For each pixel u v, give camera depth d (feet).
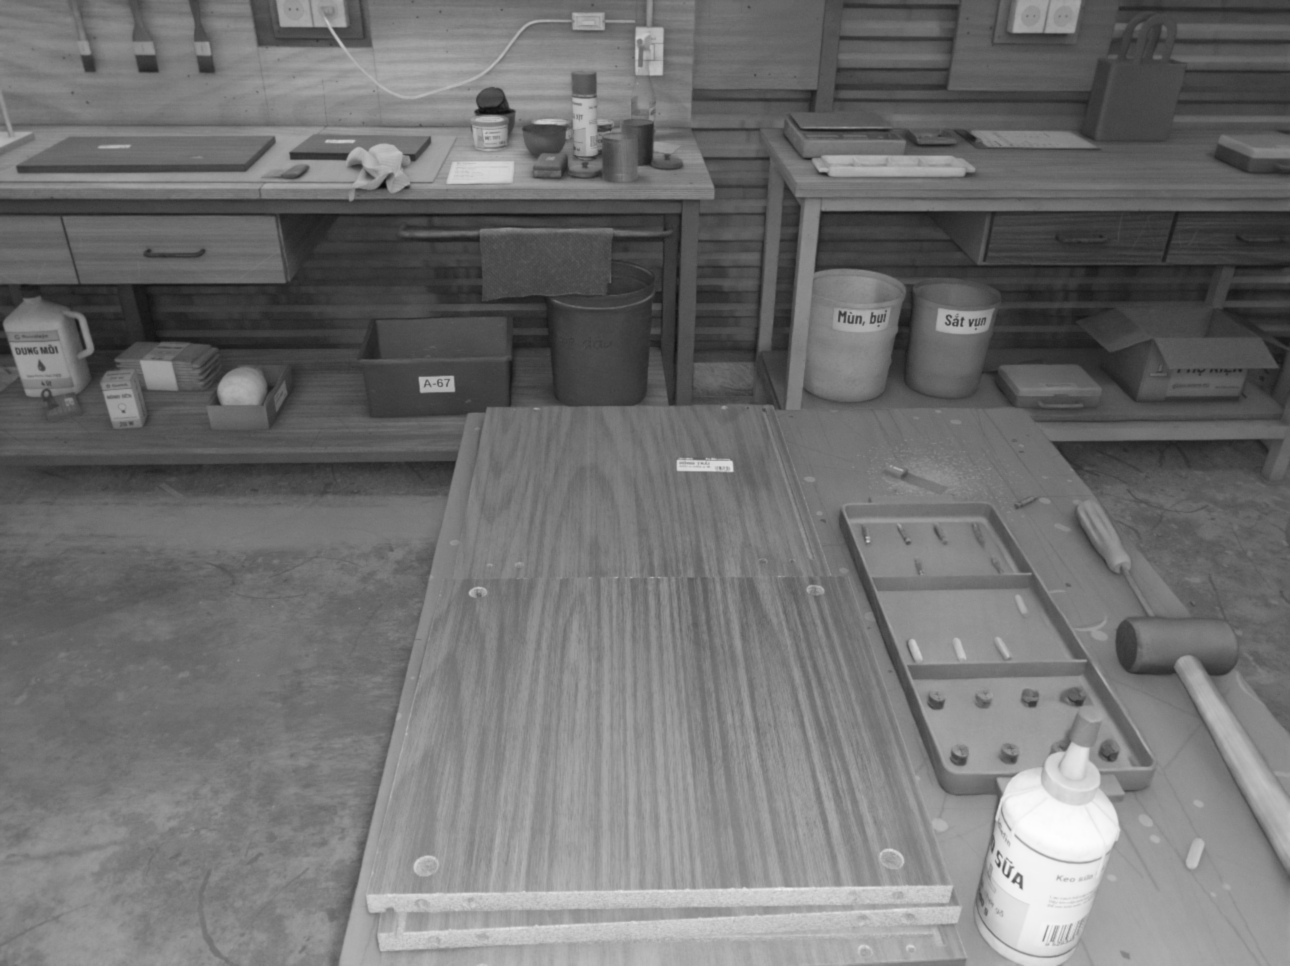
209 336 10.617
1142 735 2.984
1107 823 2.168
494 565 3.578
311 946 5.265
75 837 5.839
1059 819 2.156
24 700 6.798
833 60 9.280
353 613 7.646
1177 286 10.827
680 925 2.289
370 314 10.572
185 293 10.372
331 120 9.132
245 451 8.506
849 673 2.911
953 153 8.694
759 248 10.487
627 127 7.913
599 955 2.286
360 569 8.132
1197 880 2.550
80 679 6.982
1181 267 10.802
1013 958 2.336
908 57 9.567
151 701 6.806
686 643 3.017
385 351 9.626
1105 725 2.995
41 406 9.083
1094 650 3.314
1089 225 8.256
